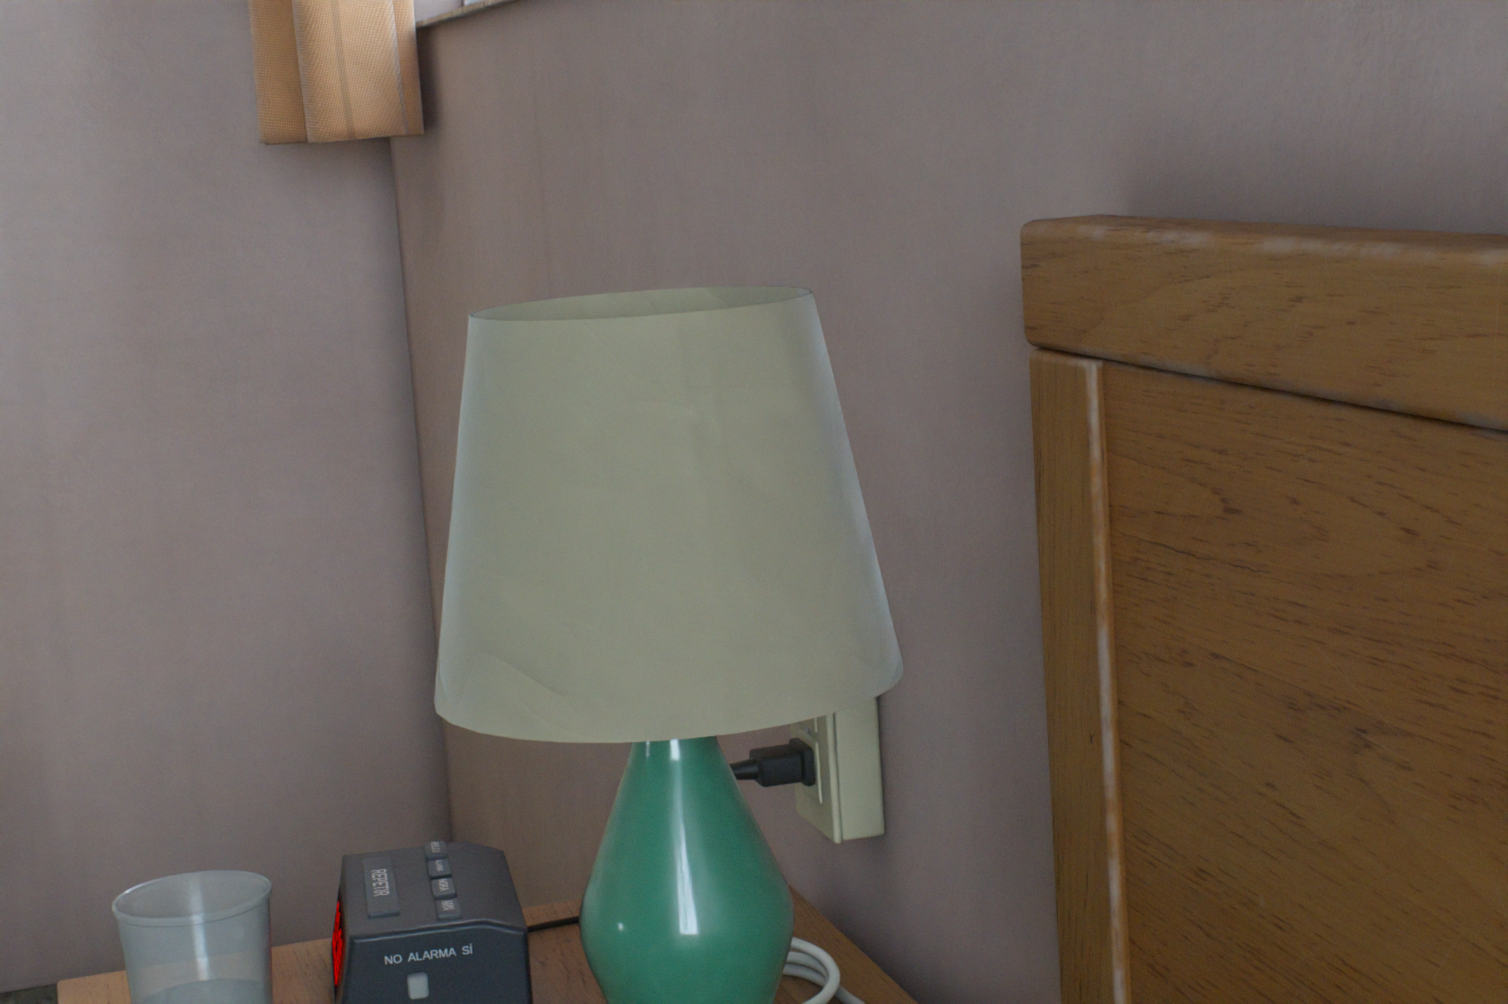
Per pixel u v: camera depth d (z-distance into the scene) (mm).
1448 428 717
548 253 2075
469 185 2390
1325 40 837
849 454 1094
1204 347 844
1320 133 847
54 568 2796
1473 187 763
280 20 2468
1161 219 929
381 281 2858
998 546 1172
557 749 2272
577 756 2187
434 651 2932
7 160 2725
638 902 1101
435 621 2905
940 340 1216
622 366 1025
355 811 2930
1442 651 732
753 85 1467
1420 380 716
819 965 1303
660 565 1023
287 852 2914
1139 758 946
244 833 2896
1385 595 760
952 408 1210
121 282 2776
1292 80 861
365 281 2853
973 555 1204
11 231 2736
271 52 2474
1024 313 991
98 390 2784
